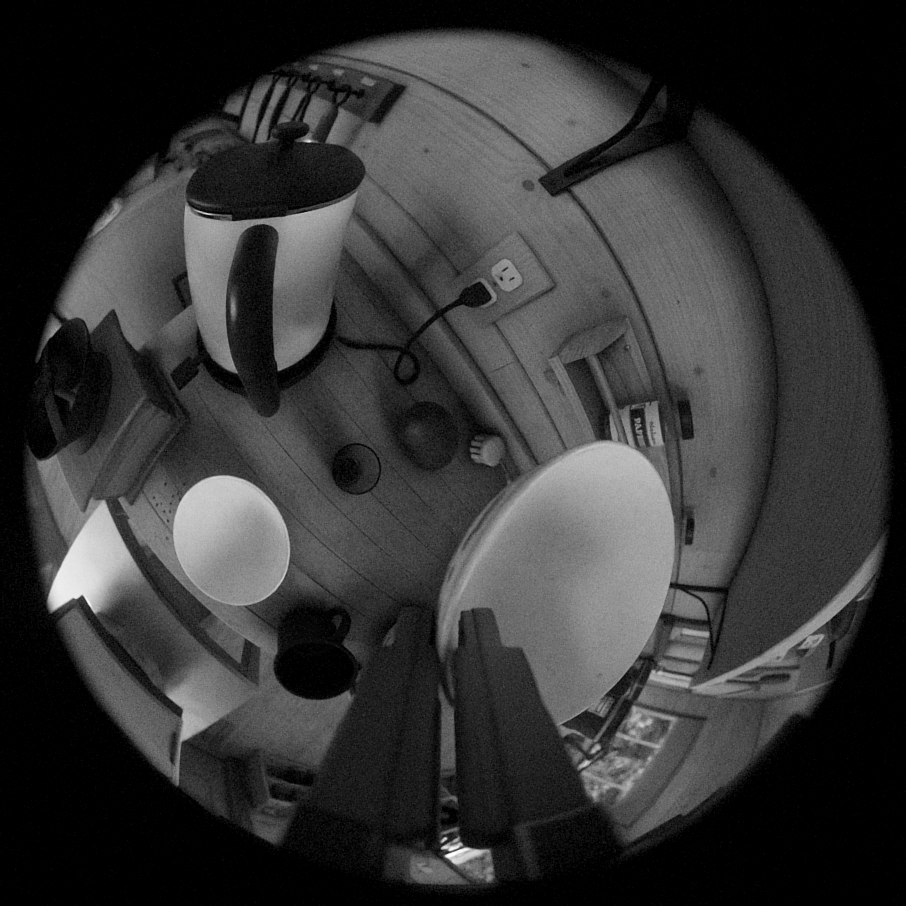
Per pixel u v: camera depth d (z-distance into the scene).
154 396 0.104
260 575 0.181
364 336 0.293
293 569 0.227
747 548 0.199
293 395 0.239
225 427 0.189
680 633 0.671
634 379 0.205
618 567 0.110
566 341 0.213
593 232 0.135
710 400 0.164
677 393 0.189
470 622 0.062
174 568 0.132
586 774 1.042
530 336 0.261
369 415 0.297
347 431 0.279
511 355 0.296
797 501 0.066
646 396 0.207
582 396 0.213
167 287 0.240
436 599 0.337
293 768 0.463
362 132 0.100
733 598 0.207
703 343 0.137
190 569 0.120
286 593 0.217
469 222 0.186
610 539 0.113
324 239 0.097
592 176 0.090
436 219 0.198
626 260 0.137
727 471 0.186
